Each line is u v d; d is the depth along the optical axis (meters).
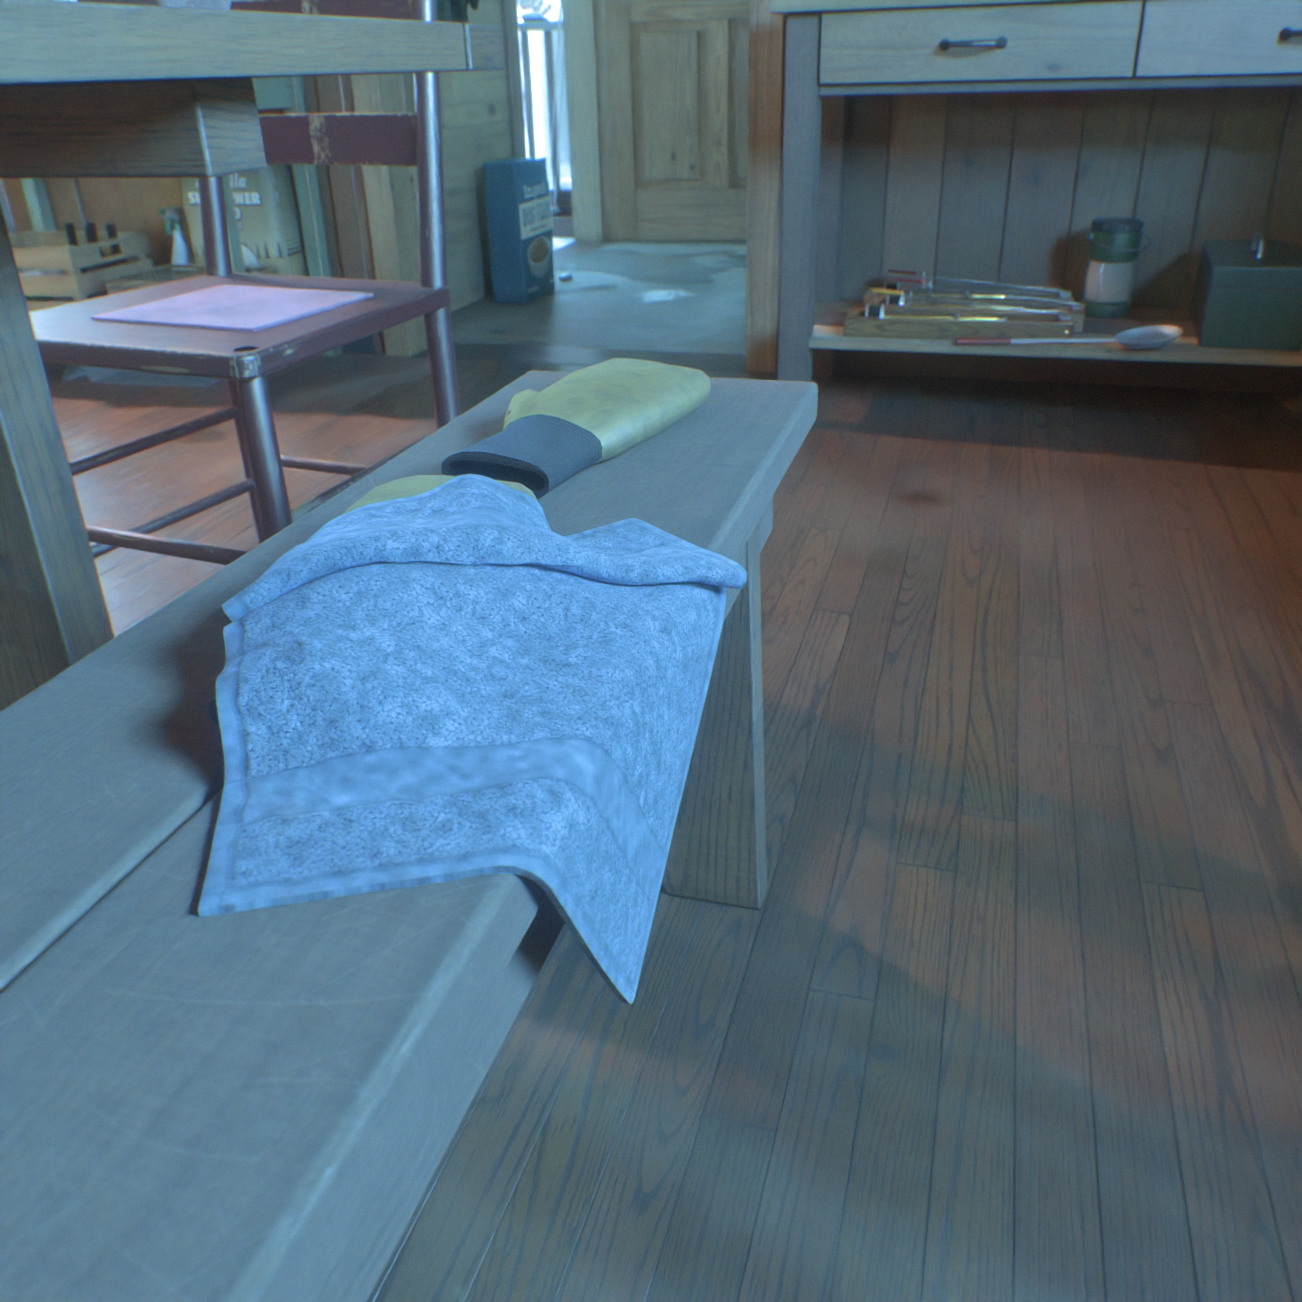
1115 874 1.106
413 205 3.122
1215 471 2.152
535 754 0.481
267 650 0.513
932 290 2.652
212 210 1.654
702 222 5.041
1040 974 0.988
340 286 1.571
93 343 1.276
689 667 0.618
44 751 0.509
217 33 0.776
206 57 0.768
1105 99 2.474
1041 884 1.095
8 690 1.214
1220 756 1.285
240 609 0.550
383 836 0.438
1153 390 2.677
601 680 0.536
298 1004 0.365
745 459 0.854
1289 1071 0.888
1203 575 1.729
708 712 0.991
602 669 0.545
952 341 2.346
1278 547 1.818
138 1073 0.342
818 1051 0.919
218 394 2.879
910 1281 0.744
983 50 2.070
